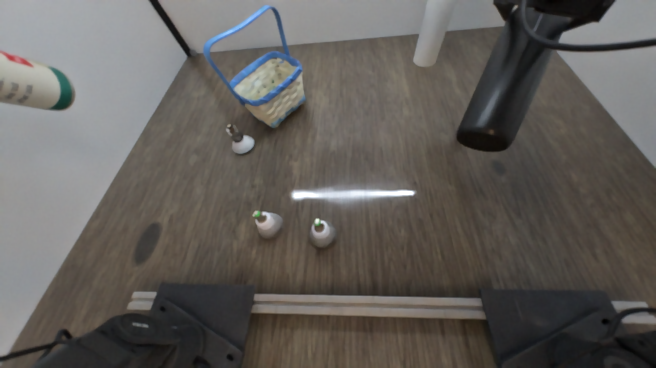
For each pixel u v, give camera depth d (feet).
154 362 0.893
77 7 1.677
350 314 1.149
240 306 1.199
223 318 1.178
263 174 1.772
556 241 1.320
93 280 1.472
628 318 1.034
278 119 1.921
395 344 1.148
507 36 1.174
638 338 0.651
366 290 1.286
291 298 1.213
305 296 1.211
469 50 2.316
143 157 1.994
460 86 2.060
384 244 1.407
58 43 1.562
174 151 1.994
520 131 1.742
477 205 1.476
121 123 1.976
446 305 1.131
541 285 1.216
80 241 1.628
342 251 1.410
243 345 1.111
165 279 1.429
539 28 1.085
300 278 1.354
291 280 1.353
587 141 1.639
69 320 1.361
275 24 2.503
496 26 2.479
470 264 1.302
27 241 1.390
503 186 1.526
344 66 2.386
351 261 1.375
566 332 0.990
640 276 1.194
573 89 1.907
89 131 1.733
